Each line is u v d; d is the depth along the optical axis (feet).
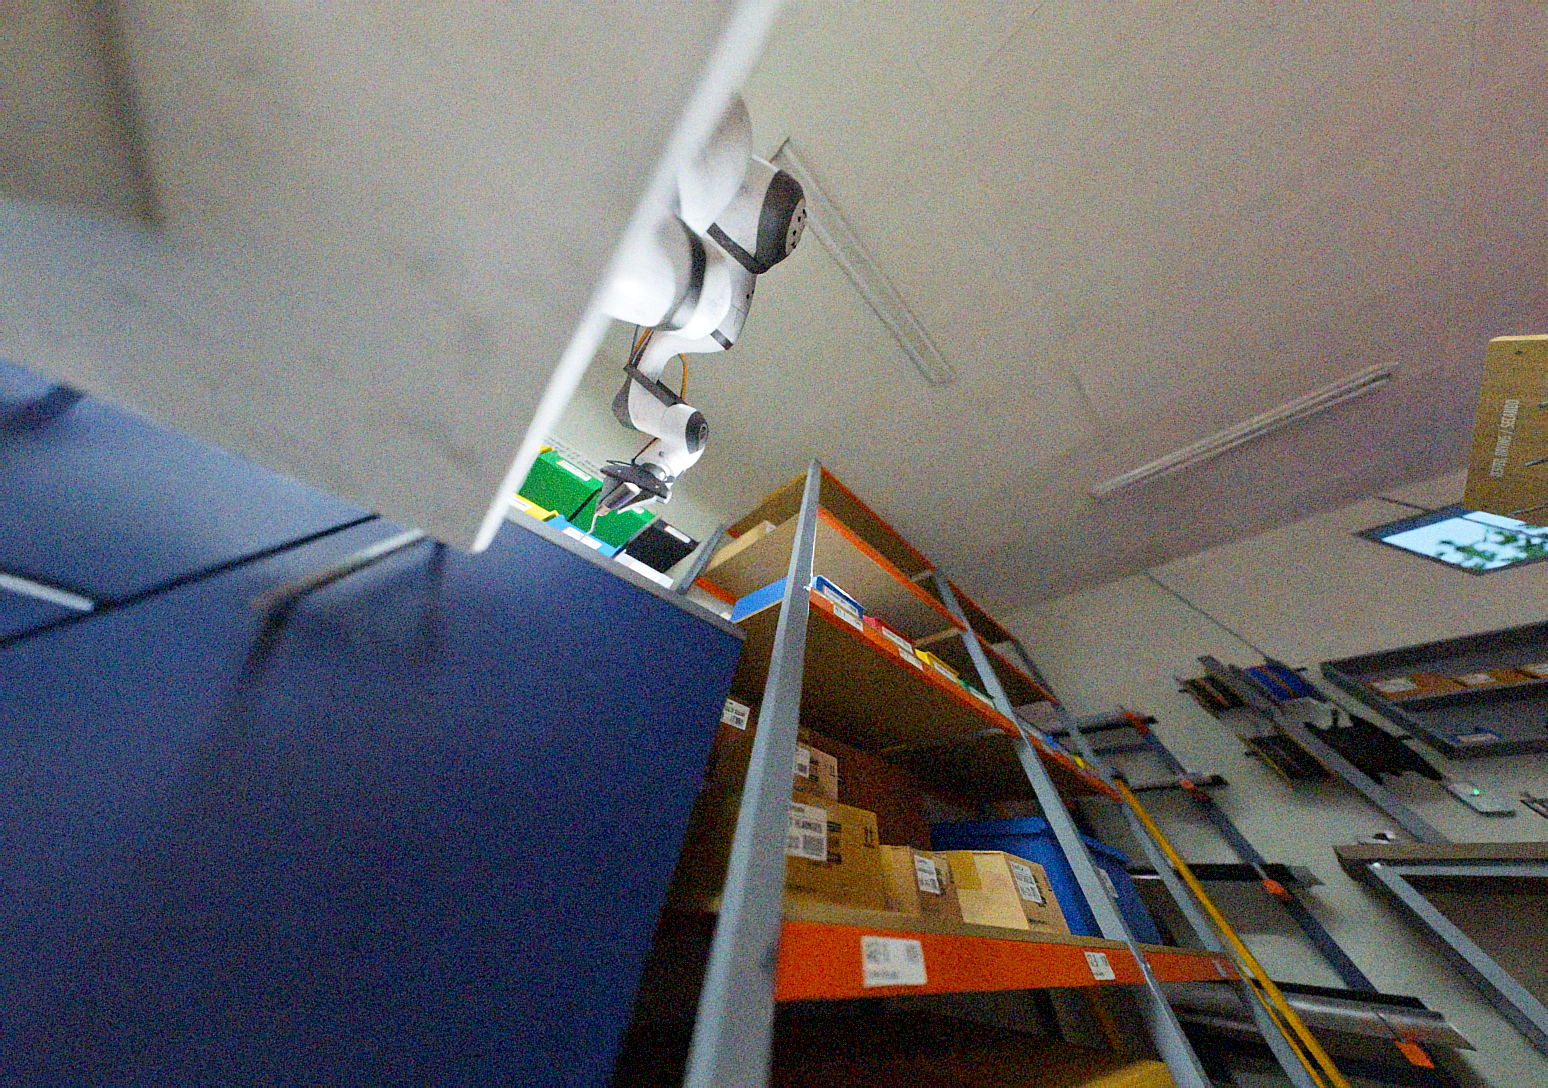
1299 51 3.768
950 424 6.787
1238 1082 4.080
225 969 0.457
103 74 0.307
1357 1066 3.701
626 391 2.229
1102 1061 1.572
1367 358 5.617
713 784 1.502
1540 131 4.018
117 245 0.403
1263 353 5.655
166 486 0.685
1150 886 5.466
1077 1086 1.273
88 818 0.457
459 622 0.869
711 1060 0.594
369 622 0.757
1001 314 5.539
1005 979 1.167
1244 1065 4.126
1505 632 4.782
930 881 1.532
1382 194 4.422
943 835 3.040
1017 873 1.954
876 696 2.902
